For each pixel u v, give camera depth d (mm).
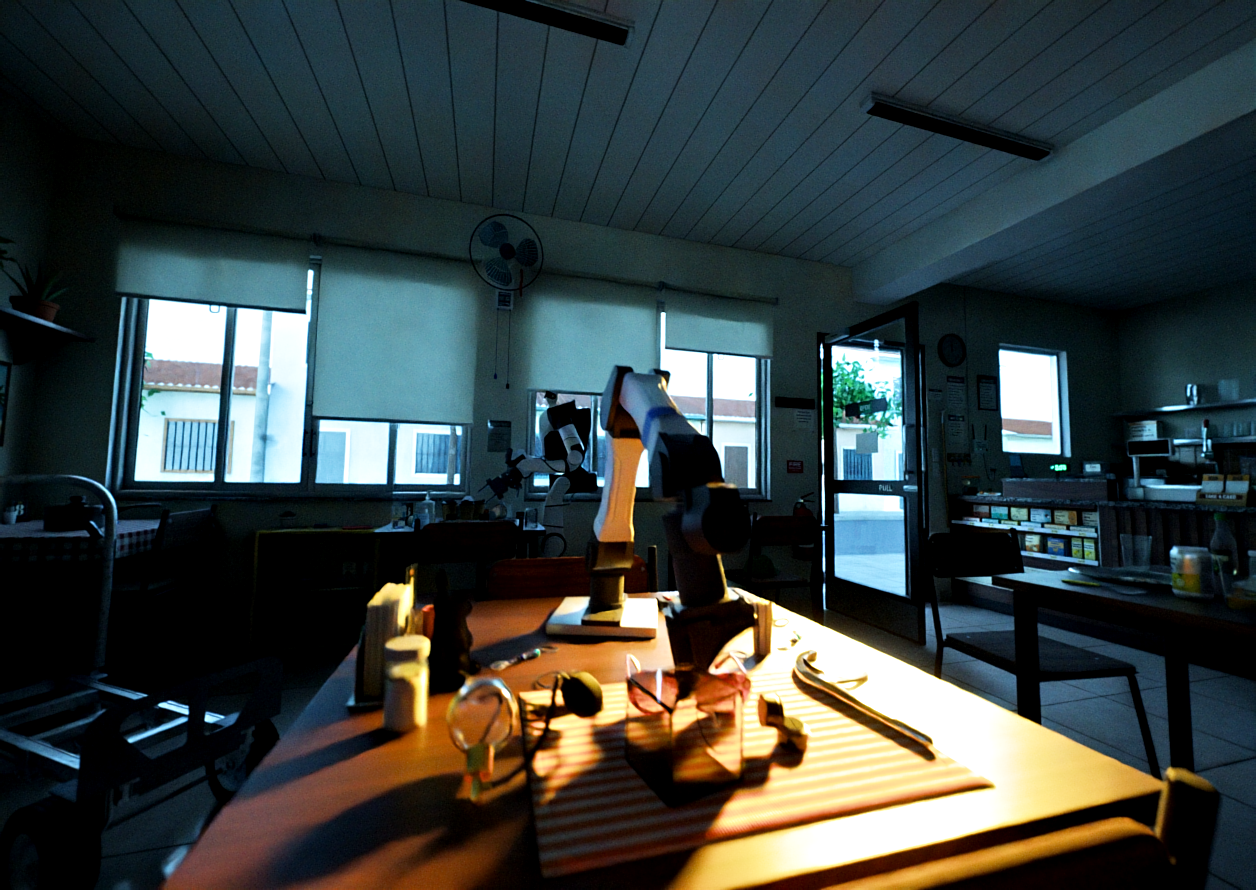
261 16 1964
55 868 1053
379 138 2668
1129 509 3107
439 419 3110
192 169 2848
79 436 2627
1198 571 1150
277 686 1493
